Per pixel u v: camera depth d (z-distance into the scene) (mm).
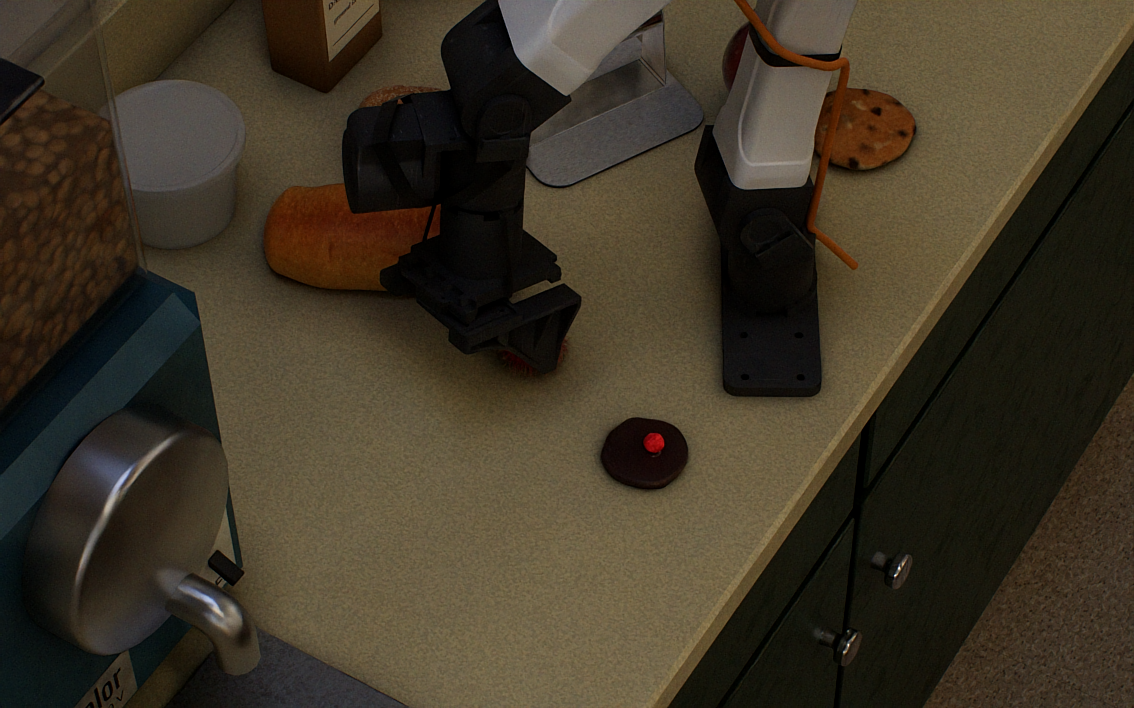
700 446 1951
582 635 1848
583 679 1825
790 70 1837
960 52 2209
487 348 1889
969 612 2749
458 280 1890
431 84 2192
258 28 2236
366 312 2036
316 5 2111
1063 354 2636
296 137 2155
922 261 2063
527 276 1900
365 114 1823
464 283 1888
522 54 1761
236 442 1958
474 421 1968
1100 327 2744
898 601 2439
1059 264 2456
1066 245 2450
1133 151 2539
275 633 1852
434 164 1823
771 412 1970
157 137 2157
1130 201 2620
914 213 2095
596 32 1767
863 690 2463
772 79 1840
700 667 1967
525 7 1775
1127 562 2988
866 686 2467
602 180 2121
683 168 2128
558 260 2068
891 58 2205
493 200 1854
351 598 1870
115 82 2148
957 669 2901
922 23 2231
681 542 1897
